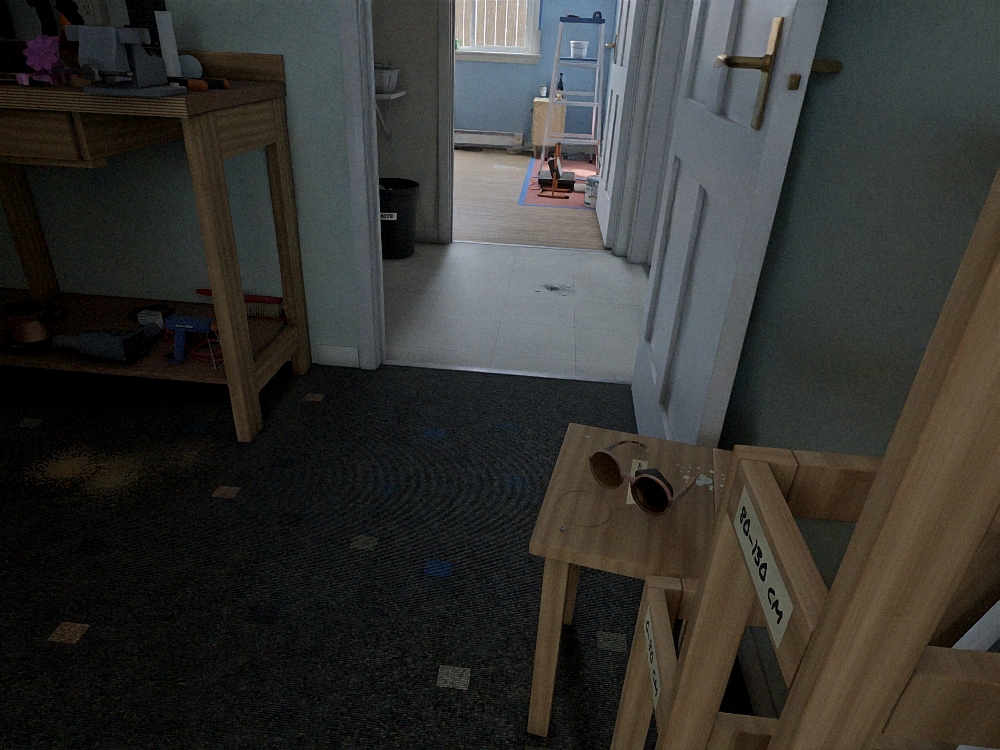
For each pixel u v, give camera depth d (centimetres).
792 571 33.2
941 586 25.6
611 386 218.2
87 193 203.9
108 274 216.6
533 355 237.1
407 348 238.0
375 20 311.0
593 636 126.3
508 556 144.8
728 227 108.9
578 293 297.1
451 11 306.3
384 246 326.4
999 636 52.3
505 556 144.8
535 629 127.2
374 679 116.0
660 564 83.3
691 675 52.2
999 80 64.3
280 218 191.3
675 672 54.3
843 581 27.3
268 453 176.0
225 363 168.6
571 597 124.8
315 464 172.4
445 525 153.1
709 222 129.5
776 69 90.7
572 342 248.7
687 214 146.1
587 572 141.5
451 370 223.9
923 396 22.7
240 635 123.2
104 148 150.7
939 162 73.2
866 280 87.6
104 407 193.4
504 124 655.6
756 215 98.0
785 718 31.9
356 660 119.3
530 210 436.3
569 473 100.0
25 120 142.2
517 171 561.3
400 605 131.2
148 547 142.8
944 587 25.6
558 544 85.9
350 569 139.4
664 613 66.0
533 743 106.7
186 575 136.0
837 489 42.5
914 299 75.9
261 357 187.3
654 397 167.9
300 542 146.1
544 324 263.2
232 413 193.3
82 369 174.7
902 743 54.6
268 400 200.9
